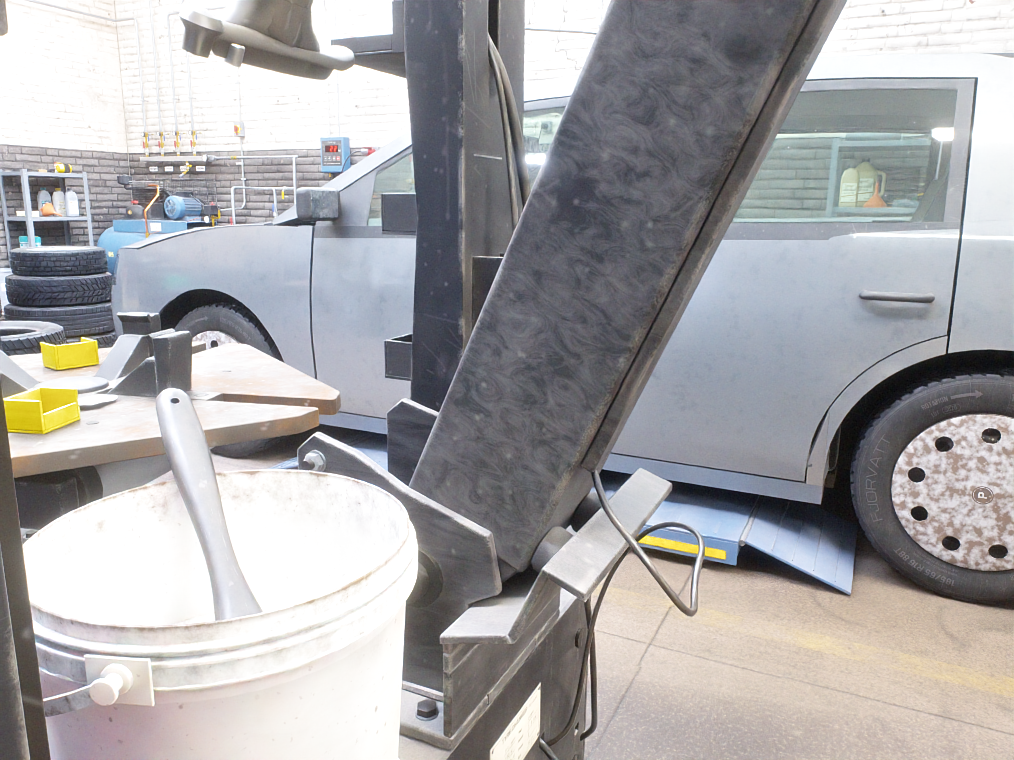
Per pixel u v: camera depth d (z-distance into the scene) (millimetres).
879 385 2260
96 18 7016
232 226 2901
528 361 602
